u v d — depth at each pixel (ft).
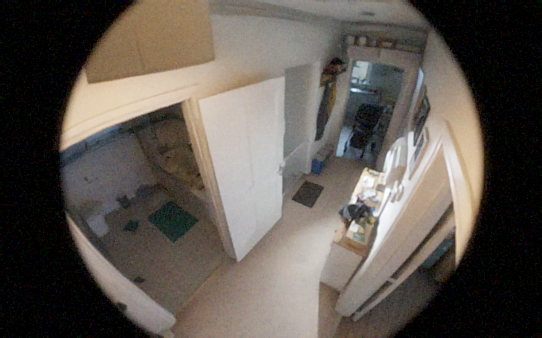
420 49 7.375
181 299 6.086
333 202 9.951
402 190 3.469
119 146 8.907
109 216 9.094
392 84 17.502
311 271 6.992
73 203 7.499
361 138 13.098
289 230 8.573
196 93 3.709
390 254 3.306
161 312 4.749
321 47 7.875
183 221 8.968
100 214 7.649
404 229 2.887
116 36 0.691
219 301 6.105
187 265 7.179
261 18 4.478
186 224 8.823
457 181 1.237
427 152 2.680
